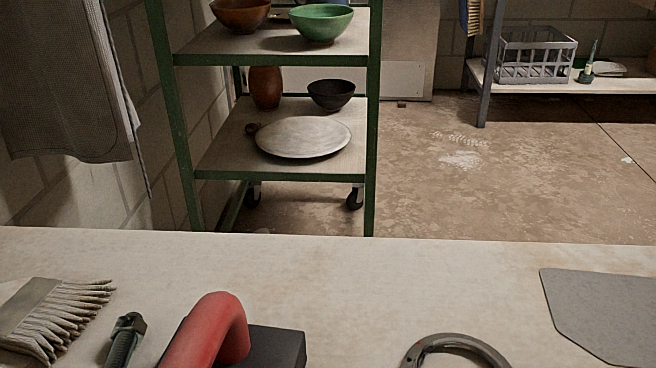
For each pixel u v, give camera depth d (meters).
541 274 0.350
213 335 0.215
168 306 0.330
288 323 0.315
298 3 1.150
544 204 1.766
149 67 1.125
